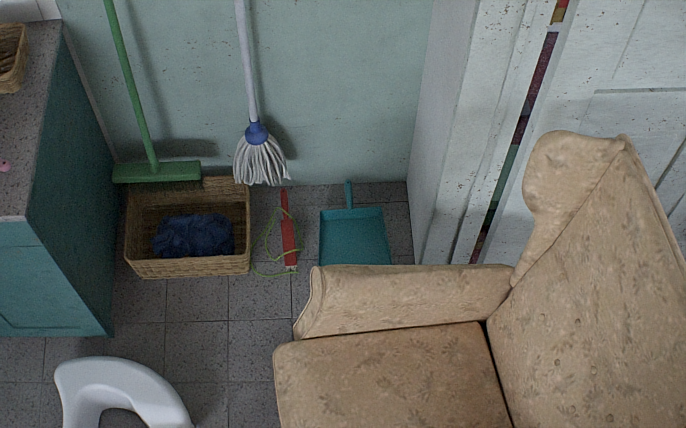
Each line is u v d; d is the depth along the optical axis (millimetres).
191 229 2532
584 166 1601
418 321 2053
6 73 1693
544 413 1802
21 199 1631
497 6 1429
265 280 2526
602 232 1606
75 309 2115
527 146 1808
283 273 2533
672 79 1632
